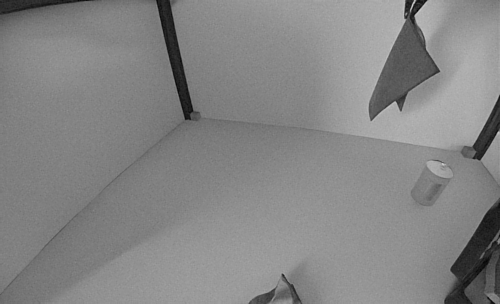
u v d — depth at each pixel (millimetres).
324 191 536
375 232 414
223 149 742
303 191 544
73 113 472
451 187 482
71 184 491
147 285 353
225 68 783
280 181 584
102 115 564
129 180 632
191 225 477
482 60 419
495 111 463
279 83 745
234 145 758
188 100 932
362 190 523
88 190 547
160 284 356
